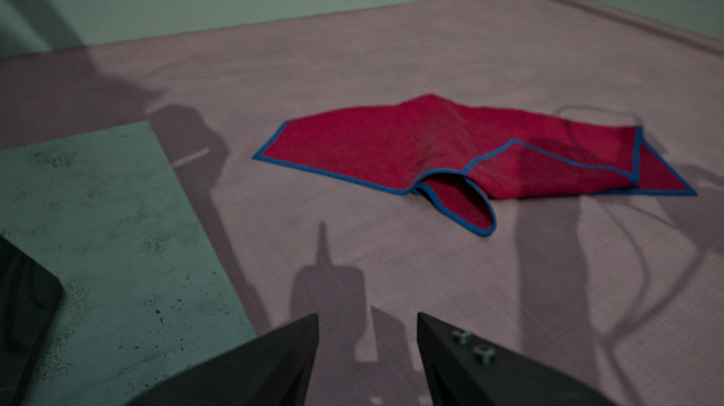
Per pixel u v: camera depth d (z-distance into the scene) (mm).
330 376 261
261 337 114
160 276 300
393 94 547
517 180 409
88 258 309
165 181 379
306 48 649
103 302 282
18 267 289
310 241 345
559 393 80
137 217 343
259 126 474
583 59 664
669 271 338
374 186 399
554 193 397
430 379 125
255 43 655
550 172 421
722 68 661
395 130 473
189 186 391
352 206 380
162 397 80
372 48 660
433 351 120
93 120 469
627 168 436
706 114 543
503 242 354
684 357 281
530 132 479
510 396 80
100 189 367
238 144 446
